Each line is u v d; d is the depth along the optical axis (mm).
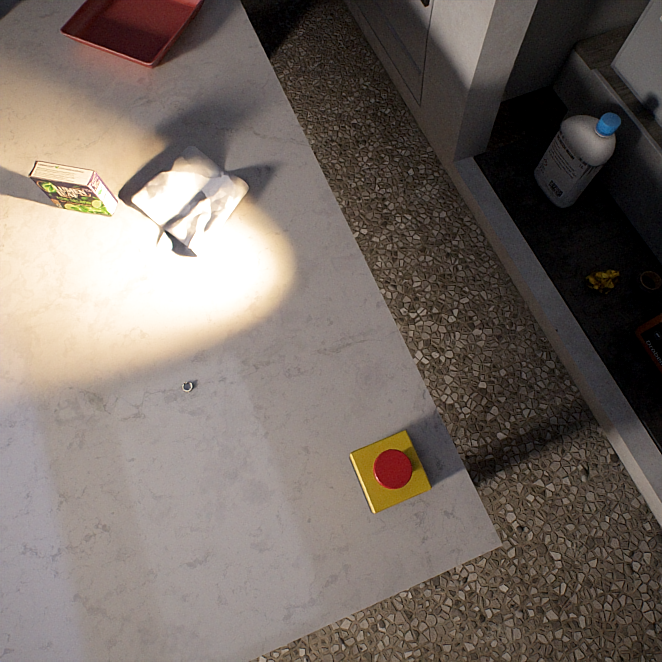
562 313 983
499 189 1088
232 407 603
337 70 1755
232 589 533
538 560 1191
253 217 698
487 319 1413
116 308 651
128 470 578
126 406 605
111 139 750
